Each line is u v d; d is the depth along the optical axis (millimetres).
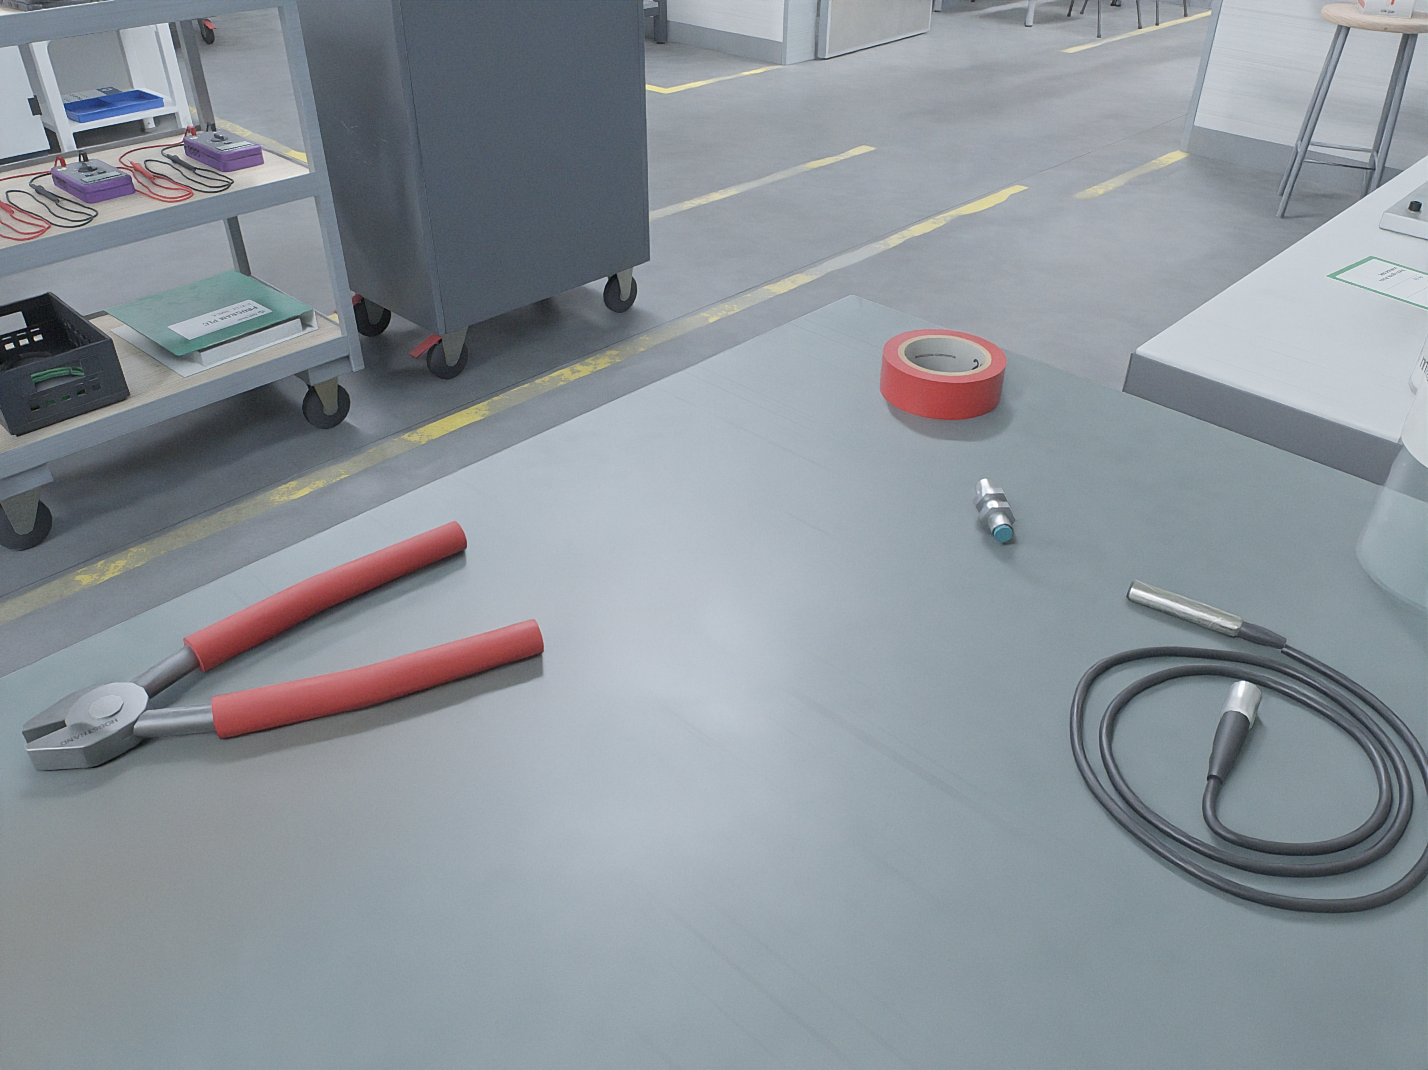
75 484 2077
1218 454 480
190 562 1875
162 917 281
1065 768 327
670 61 5167
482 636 357
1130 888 292
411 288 2321
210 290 2235
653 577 403
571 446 480
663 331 2660
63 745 317
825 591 397
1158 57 5408
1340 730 341
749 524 432
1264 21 3642
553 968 271
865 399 519
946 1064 251
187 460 2152
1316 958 274
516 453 475
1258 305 618
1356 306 619
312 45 2198
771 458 473
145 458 2157
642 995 265
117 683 339
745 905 287
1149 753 332
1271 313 609
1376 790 320
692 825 309
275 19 6057
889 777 324
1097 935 280
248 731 333
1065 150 4000
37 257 1680
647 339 2622
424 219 2182
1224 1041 256
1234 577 406
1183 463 473
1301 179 3760
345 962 271
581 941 277
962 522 434
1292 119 3708
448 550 406
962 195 3548
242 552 1900
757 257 3072
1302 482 462
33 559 1877
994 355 515
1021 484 458
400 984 267
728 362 549
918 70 5064
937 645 373
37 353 2045
